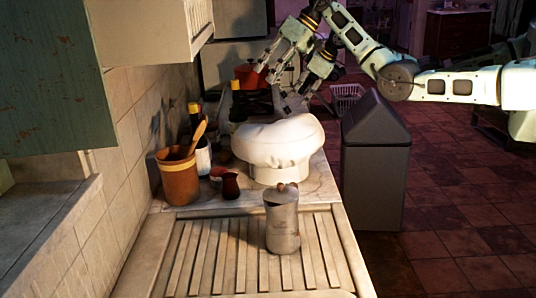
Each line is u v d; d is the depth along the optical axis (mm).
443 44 5230
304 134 1159
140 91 1171
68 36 623
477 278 1983
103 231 857
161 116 1388
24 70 635
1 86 641
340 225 1046
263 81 1894
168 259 981
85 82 657
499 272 2012
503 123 3398
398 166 2164
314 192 1208
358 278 864
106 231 872
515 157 3146
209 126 1481
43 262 607
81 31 623
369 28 7269
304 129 1169
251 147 1162
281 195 912
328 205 1137
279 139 1141
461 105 4352
